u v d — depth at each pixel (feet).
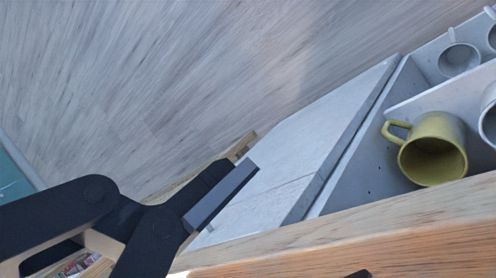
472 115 1.562
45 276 5.241
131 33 4.981
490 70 1.444
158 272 0.246
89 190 0.254
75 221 0.240
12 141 10.431
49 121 8.177
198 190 0.326
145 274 0.241
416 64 2.674
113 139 6.799
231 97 4.464
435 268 0.521
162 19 4.499
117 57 5.447
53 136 8.475
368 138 1.570
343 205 1.213
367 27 3.103
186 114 5.145
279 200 1.279
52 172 9.773
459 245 0.480
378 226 0.579
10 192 9.728
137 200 7.489
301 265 0.704
